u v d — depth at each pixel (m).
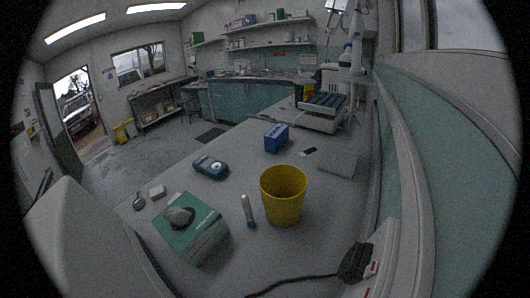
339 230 0.278
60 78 0.995
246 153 0.549
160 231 0.216
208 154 0.557
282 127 0.567
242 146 0.590
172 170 0.483
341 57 0.794
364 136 0.591
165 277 0.174
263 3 1.870
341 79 0.864
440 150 0.088
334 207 0.332
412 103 0.190
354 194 0.354
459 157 0.055
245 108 2.362
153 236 0.267
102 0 0.637
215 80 2.398
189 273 0.208
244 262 0.239
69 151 1.369
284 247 0.263
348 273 0.106
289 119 0.772
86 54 1.404
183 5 2.083
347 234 0.266
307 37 1.734
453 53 0.056
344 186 0.383
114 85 2.280
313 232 0.285
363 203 0.325
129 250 0.137
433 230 0.059
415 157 0.135
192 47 2.814
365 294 0.065
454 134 0.066
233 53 2.680
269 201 0.261
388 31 0.717
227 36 2.553
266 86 1.962
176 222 0.222
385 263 0.081
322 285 0.185
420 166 0.121
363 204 0.323
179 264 0.221
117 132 2.430
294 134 0.642
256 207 0.355
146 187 0.408
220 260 0.240
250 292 0.186
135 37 2.287
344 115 0.787
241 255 0.252
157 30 2.675
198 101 3.798
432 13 0.188
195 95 3.670
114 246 0.104
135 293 0.065
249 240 0.281
